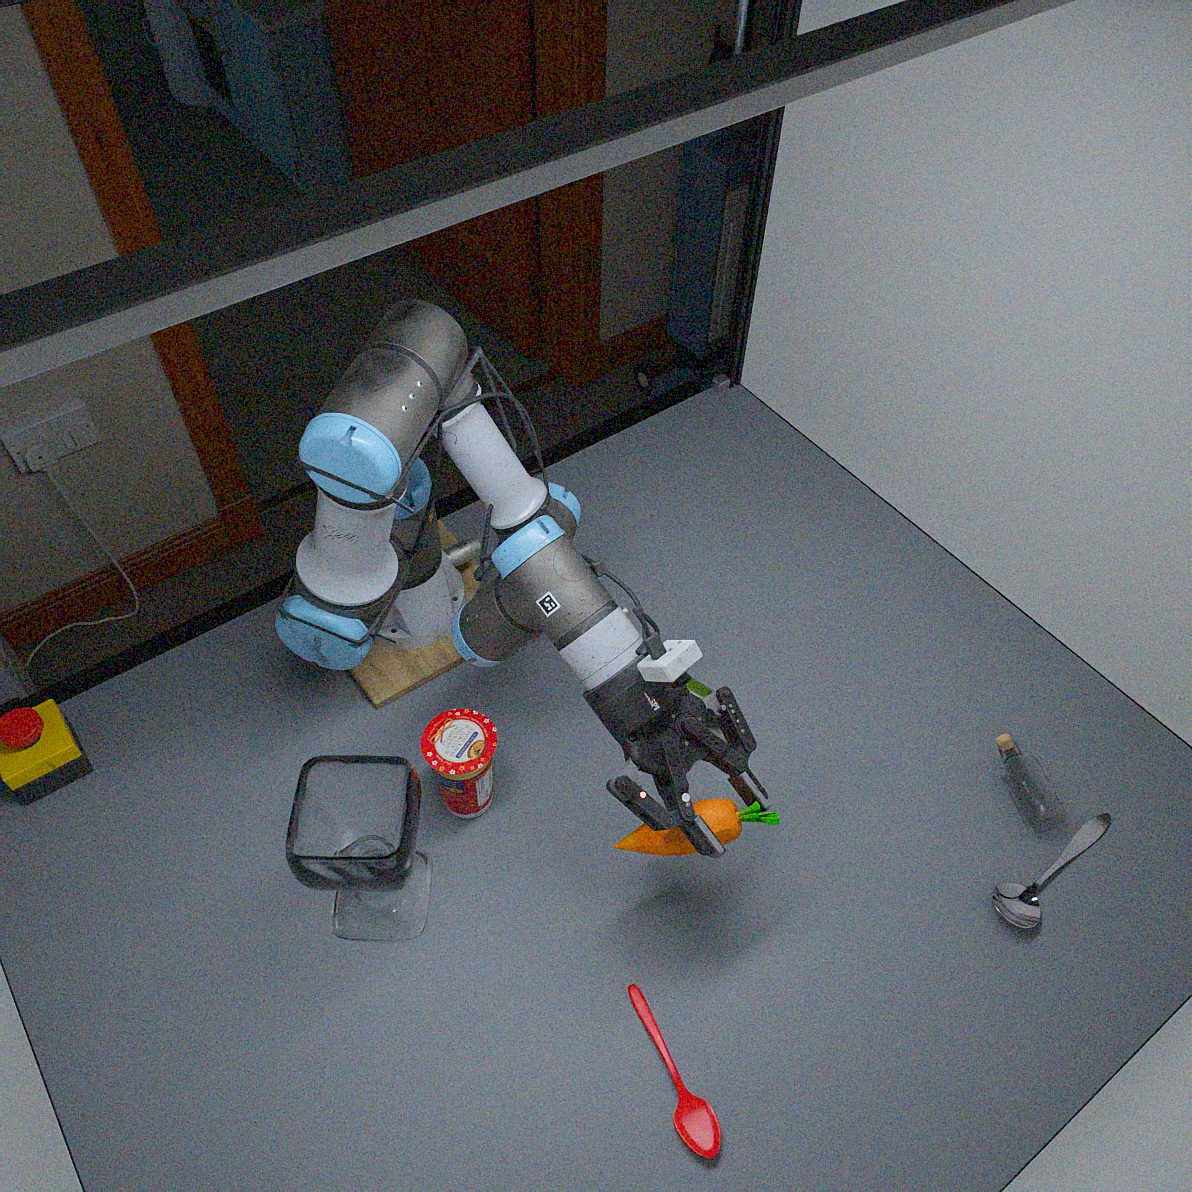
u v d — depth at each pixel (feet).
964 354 3.554
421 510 3.288
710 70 1.741
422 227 1.485
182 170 10.567
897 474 4.118
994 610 3.893
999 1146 2.731
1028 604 3.851
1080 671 3.720
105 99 4.945
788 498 4.251
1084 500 3.419
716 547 4.070
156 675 3.635
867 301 3.817
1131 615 3.478
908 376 3.821
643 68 6.862
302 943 3.041
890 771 3.444
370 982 2.972
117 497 6.499
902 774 3.438
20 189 5.010
